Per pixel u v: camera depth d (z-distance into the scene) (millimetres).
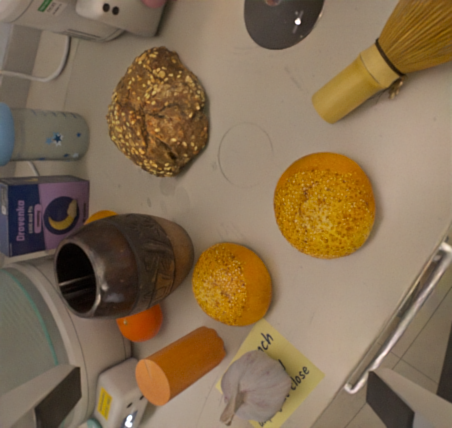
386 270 251
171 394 283
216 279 294
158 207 375
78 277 313
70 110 446
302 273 288
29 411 87
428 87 222
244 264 290
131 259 277
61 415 103
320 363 288
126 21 309
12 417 81
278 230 296
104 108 407
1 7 282
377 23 234
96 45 404
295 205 247
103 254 268
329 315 279
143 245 288
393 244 246
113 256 270
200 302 311
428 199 230
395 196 242
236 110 307
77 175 452
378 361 354
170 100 312
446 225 225
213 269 296
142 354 417
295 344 299
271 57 283
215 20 309
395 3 225
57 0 289
